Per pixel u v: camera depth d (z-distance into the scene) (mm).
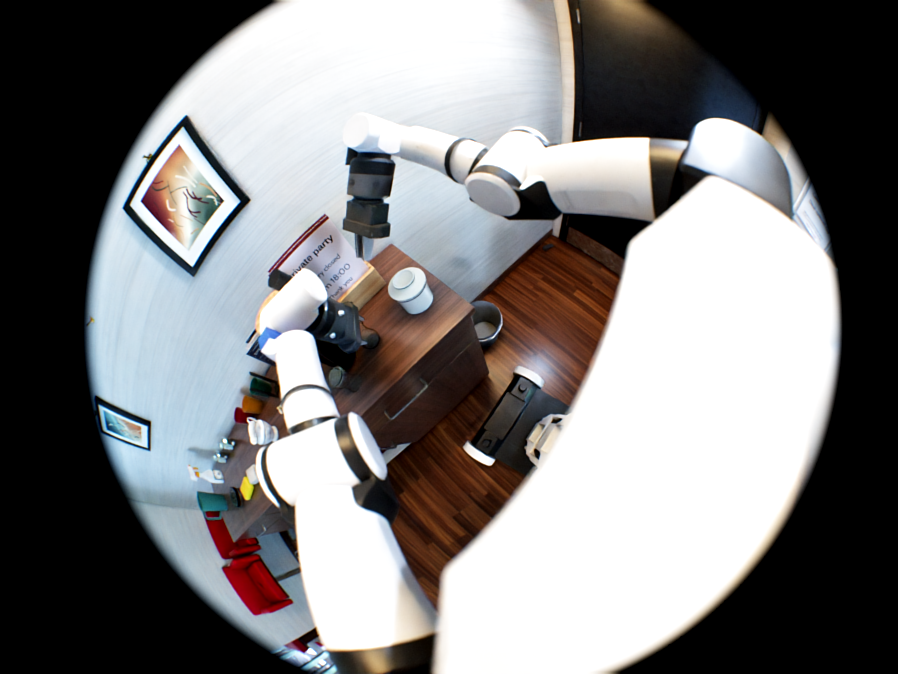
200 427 407
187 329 296
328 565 62
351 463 148
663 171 90
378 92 334
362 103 338
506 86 515
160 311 183
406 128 278
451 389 957
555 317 1467
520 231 1405
